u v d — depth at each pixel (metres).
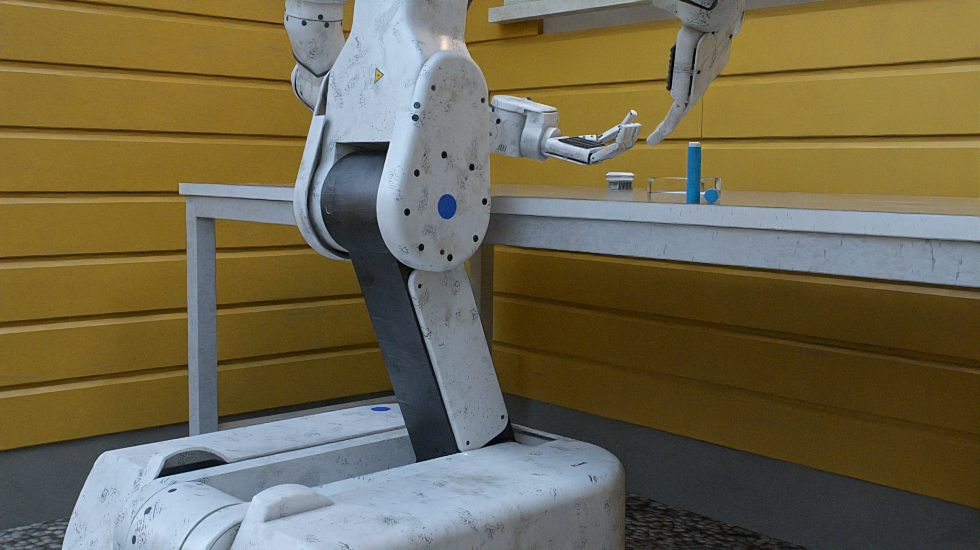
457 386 1.387
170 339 2.372
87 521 1.326
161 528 1.167
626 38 2.403
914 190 1.917
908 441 1.953
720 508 2.293
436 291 1.348
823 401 2.079
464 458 1.371
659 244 1.227
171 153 2.337
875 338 1.990
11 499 2.183
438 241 1.273
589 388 2.550
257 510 1.118
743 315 2.208
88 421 2.264
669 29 2.310
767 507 2.203
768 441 2.180
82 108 2.201
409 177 1.235
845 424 2.047
